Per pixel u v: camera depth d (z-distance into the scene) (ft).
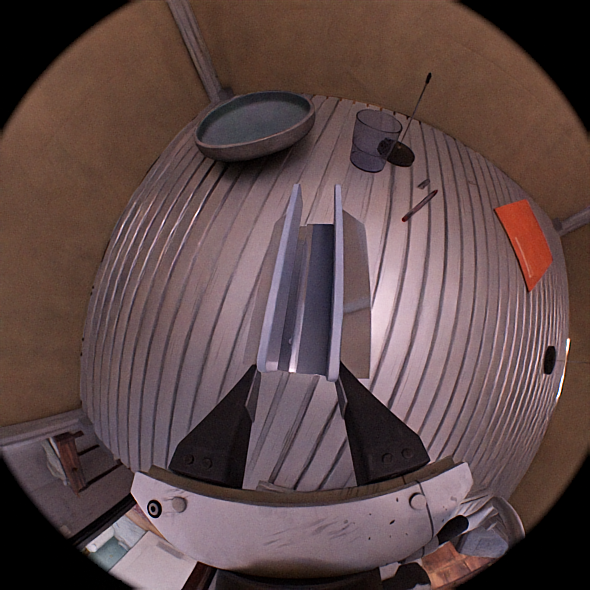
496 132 0.613
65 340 0.743
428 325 0.767
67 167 0.437
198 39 0.491
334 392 0.756
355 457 0.188
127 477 2.312
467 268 0.790
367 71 0.761
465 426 0.630
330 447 0.705
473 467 0.537
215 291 0.877
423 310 0.781
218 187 0.994
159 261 0.950
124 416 0.792
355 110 1.071
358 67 0.752
